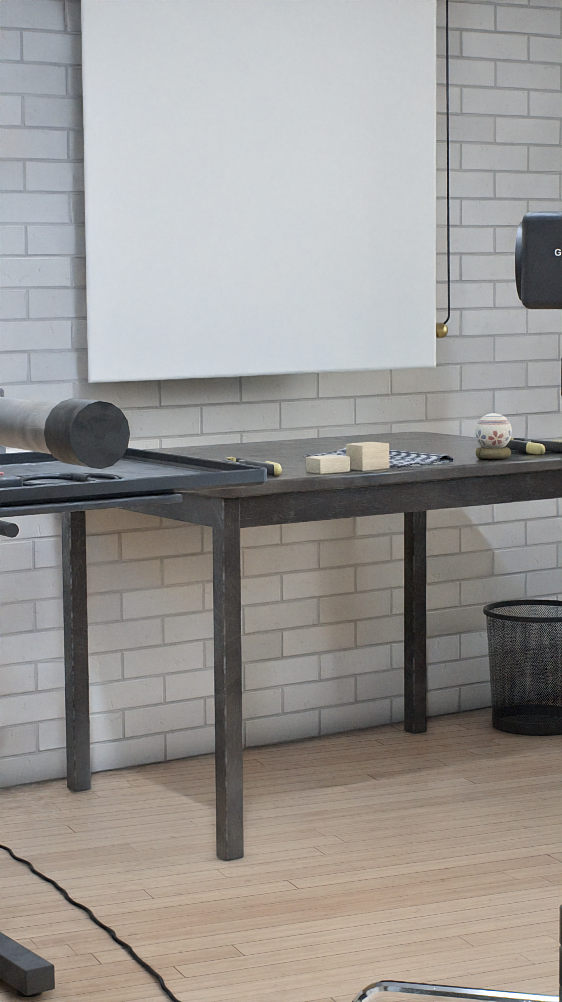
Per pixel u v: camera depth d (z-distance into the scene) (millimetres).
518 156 4934
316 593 4718
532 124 4950
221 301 4292
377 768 4454
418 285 4582
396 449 4303
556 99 4985
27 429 1455
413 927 3386
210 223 4258
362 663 4813
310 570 4702
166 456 2180
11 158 4176
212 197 4255
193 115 4210
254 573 4615
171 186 4196
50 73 4208
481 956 3241
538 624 4696
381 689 4853
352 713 4811
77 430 1392
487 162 4882
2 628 4268
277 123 4328
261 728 4667
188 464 2143
